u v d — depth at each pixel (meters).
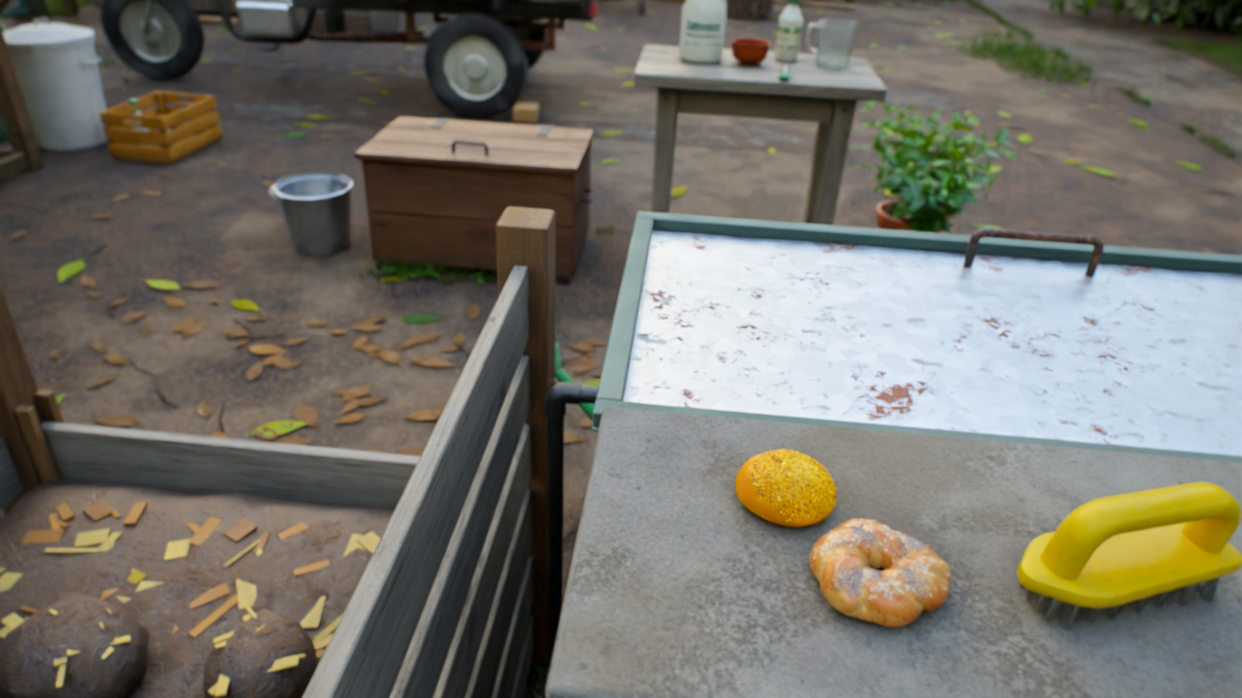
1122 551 0.579
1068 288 1.103
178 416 2.179
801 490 0.628
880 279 1.104
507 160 2.729
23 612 1.130
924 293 1.073
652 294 1.040
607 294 2.873
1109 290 1.103
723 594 0.579
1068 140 4.739
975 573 0.606
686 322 0.982
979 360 0.933
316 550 1.246
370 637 0.628
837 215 3.597
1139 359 0.949
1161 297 1.091
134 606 1.139
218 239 3.133
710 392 0.856
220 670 0.981
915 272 1.127
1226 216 3.777
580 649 0.535
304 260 3.008
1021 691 0.521
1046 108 5.353
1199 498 0.557
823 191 2.738
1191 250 3.418
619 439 0.727
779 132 4.635
